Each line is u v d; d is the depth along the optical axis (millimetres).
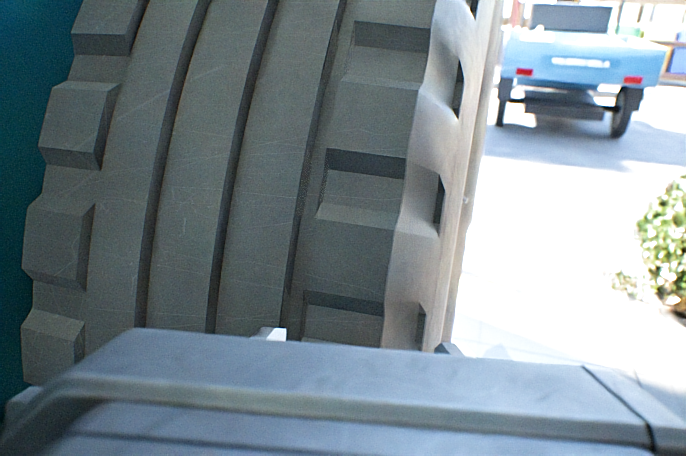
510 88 4059
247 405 71
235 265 193
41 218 216
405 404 73
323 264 187
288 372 80
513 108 5147
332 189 194
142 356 82
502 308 1851
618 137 4209
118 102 216
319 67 195
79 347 218
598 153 3761
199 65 205
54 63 286
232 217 200
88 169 217
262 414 71
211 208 195
